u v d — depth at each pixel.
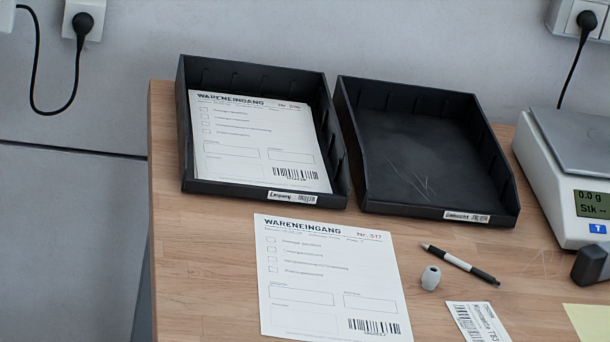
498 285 1.848
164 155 1.985
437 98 2.262
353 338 1.673
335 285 1.772
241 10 2.258
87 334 2.596
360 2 2.277
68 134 2.347
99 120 2.340
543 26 2.344
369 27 2.305
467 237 1.959
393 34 2.318
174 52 2.286
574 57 2.387
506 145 2.264
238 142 2.045
